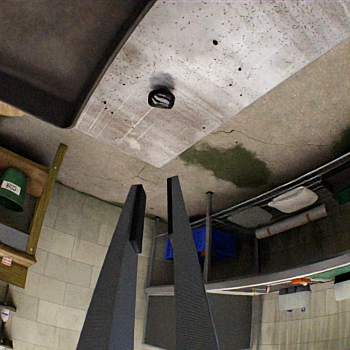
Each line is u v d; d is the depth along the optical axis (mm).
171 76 221
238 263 2435
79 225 2243
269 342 1687
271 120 1380
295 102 1237
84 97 203
